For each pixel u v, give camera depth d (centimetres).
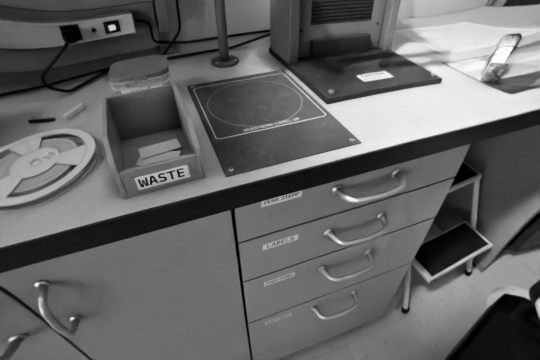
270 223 51.6
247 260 56.2
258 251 55.6
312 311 81.8
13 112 57.1
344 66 64.5
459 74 64.8
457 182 104.9
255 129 49.2
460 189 130.4
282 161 43.0
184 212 39.2
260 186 40.9
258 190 41.2
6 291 41.6
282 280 65.4
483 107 53.9
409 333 112.1
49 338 51.1
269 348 88.6
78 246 36.7
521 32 82.0
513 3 105.6
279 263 60.7
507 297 101.3
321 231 58.5
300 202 50.8
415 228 71.6
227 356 81.9
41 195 37.6
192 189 39.5
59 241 35.2
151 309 55.7
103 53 77.8
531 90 57.9
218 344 75.0
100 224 35.8
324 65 65.1
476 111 52.8
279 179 41.3
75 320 49.0
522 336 92.5
